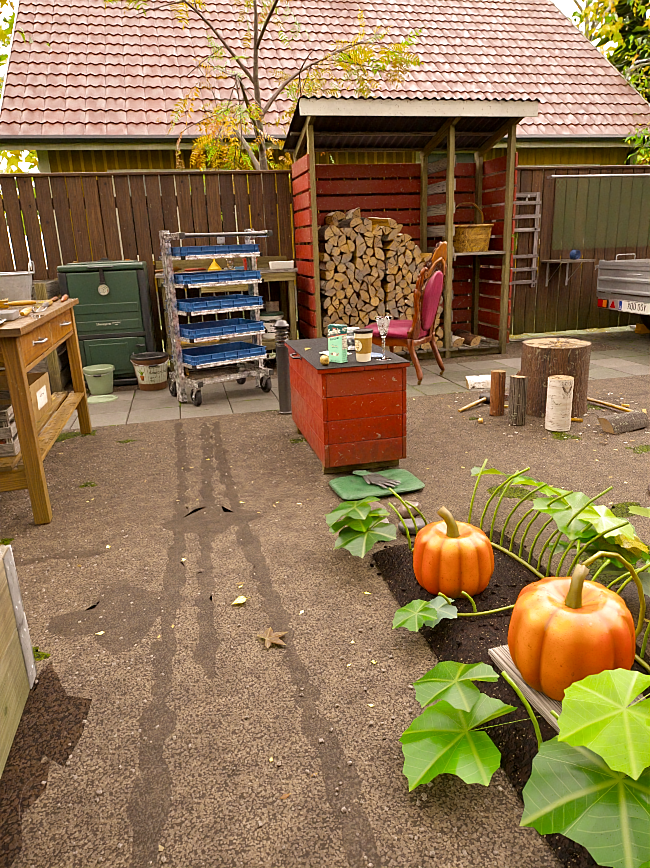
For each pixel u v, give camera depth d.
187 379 4.468
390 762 1.363
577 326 6.961
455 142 5.908
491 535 2.169
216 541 2.405
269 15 6.791
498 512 2.567
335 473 3.067
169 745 1.432
